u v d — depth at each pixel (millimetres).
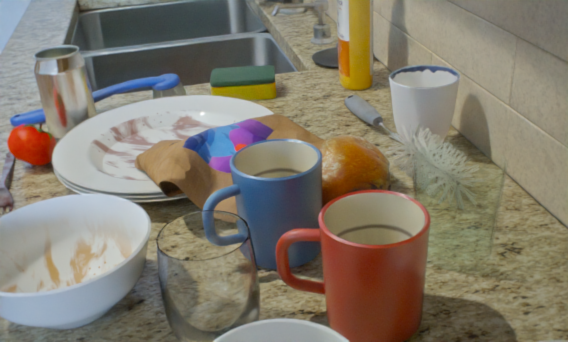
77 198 610
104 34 1742
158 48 1392
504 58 704
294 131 755
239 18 1783
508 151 726
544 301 545
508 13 682
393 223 533
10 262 583
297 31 1293
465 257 605
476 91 779
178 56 1408
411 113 753
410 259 471
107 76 1394
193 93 1022
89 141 811
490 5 716
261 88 972
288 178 556
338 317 508
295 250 593
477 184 722
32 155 793
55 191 764
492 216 663
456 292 561
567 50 593
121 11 1725
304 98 976
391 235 539
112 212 606
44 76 841
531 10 640
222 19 1790
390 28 1032
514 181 724
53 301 489
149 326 545
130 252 593
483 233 637
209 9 1771
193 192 652
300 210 575
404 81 798
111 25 1735
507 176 734
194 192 653
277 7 1174
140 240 579
